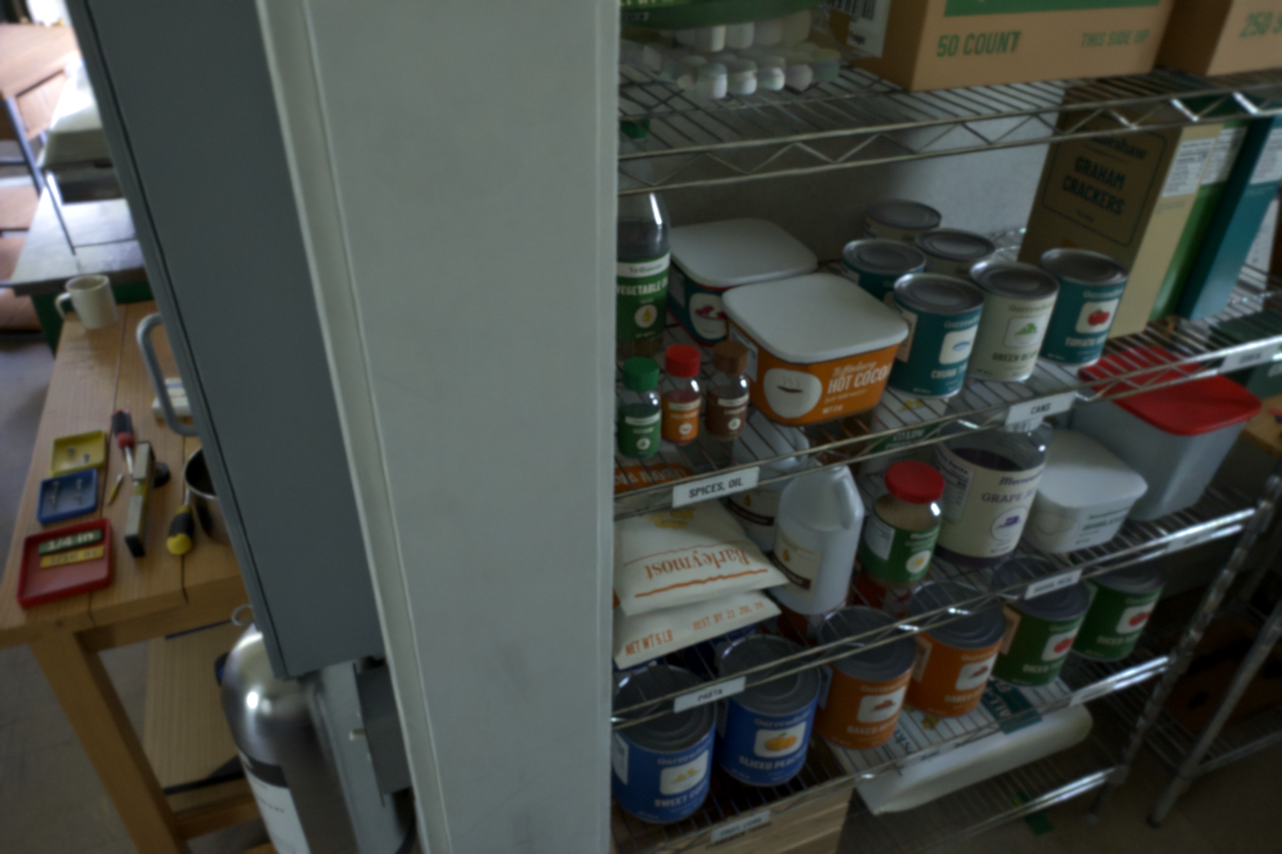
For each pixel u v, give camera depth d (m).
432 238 0.416
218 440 0.630
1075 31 0.905
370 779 1.056
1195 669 2.091
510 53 0.384
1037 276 1.095
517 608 0.569
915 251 1.147
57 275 2.048
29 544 1.396
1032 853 1.921
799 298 1.056
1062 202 1.230
